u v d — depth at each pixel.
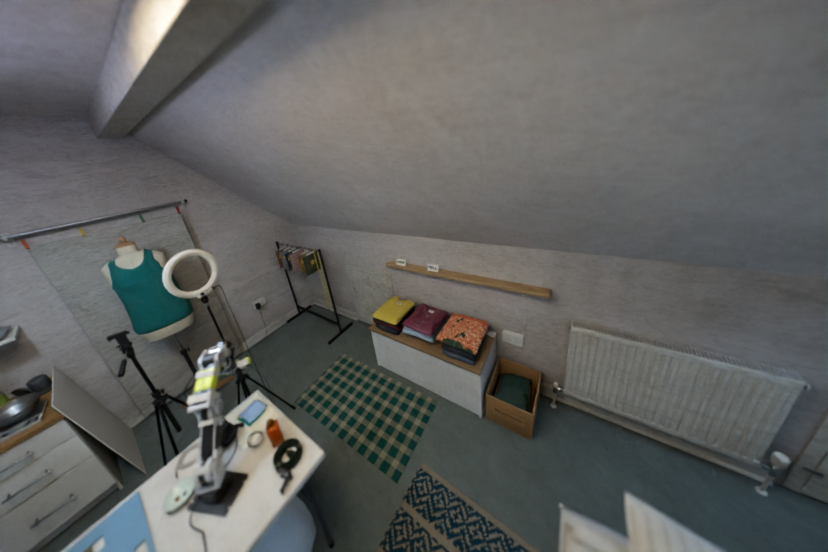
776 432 1.174
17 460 1.366
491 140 0.878
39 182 1.694
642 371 1.407
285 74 0.896
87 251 1.834
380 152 1.153
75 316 1.817
